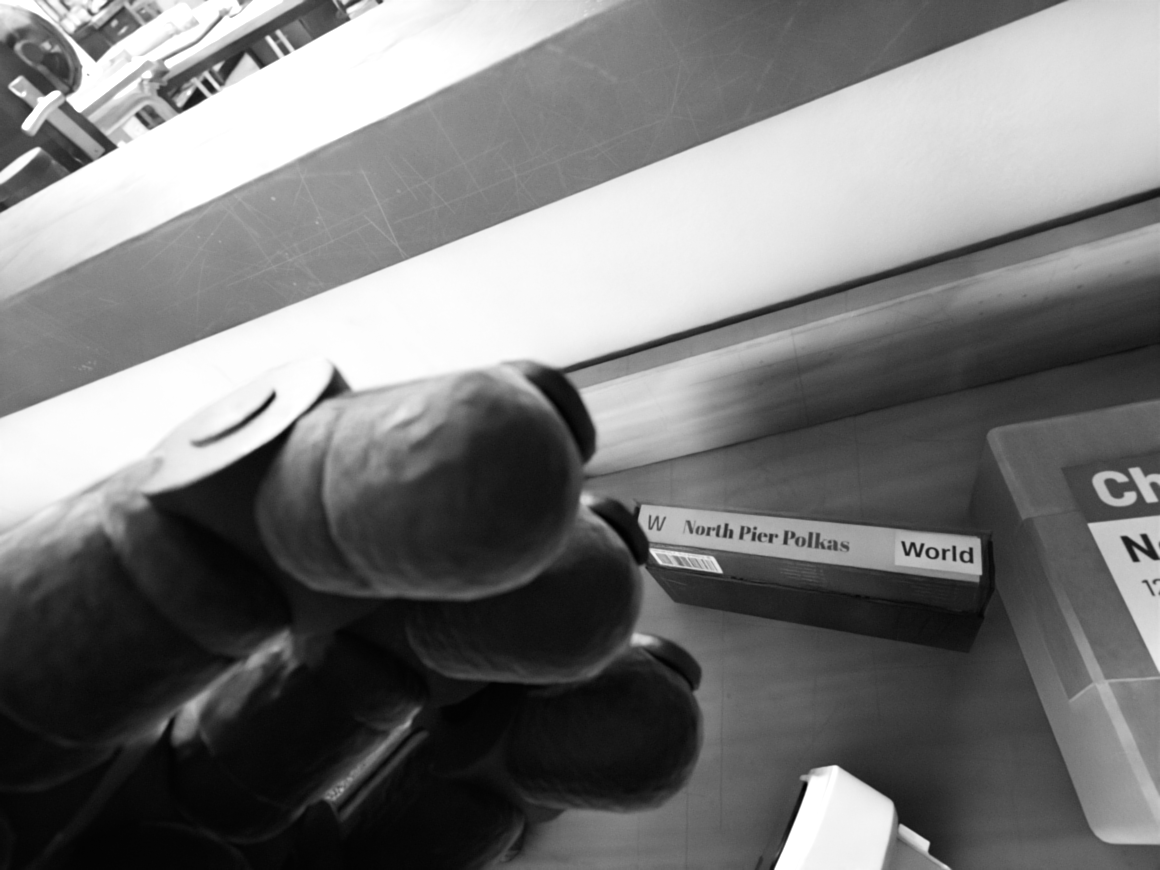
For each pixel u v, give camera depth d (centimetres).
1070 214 21.0
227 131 22.7
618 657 5.9
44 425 29.2
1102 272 20.8
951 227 21.3
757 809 20.8
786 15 15.0
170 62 225.6
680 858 20.9
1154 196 20.5
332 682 5.1
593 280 22.8
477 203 19.1
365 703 5.2
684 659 6.0
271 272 21.1
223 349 25.3
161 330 23.2
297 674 5.1
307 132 18.8
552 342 25.5
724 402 26.3
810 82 16.3
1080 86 17.4
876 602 19.0
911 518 24.1
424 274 22.3
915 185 19.9
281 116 20.9
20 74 113.3
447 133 17.2
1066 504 16.9
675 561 21.5
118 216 22.0
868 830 9.9
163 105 177.6
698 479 28.8
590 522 5.1
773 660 23.2
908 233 21.4
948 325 22.8
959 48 16.5
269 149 19.4
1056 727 18.3
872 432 26.7
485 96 16.4
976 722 19.8
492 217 19.5
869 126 18.2
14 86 111.4
